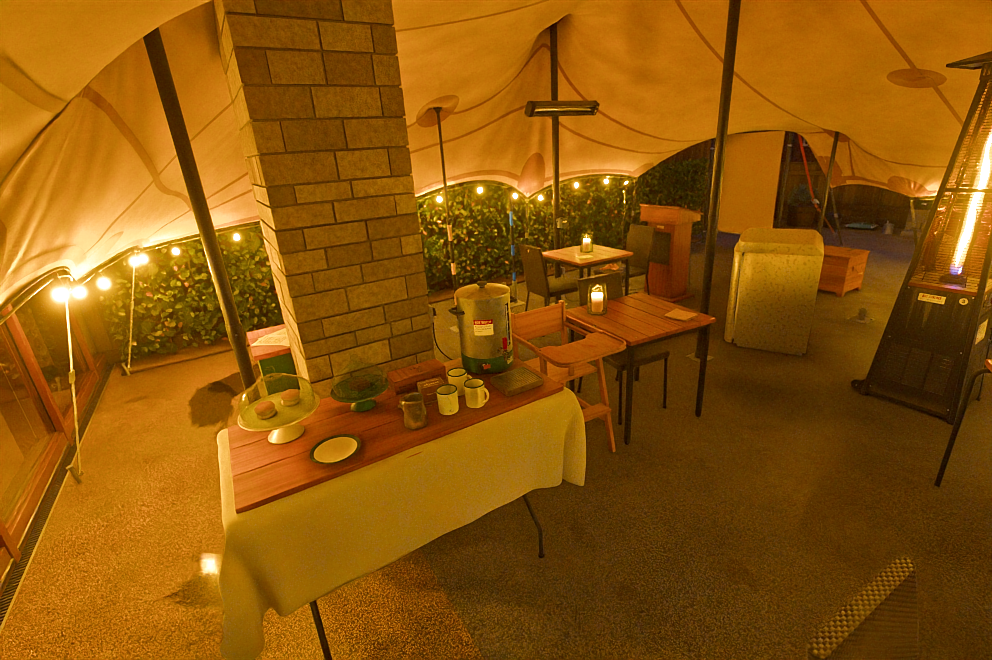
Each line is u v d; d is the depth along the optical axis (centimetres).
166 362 467.8
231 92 200.1
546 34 479.9
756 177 749.1
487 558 222.4
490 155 538.4
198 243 469.8
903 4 314.1
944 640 174.4
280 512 140.3
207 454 317.8
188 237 465.0
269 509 139.5
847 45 377.4
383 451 159.2
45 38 80.9
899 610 98.9
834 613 186.7
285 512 141.0
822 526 227.9
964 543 213.8
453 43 343.2
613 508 247.7
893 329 315.5
